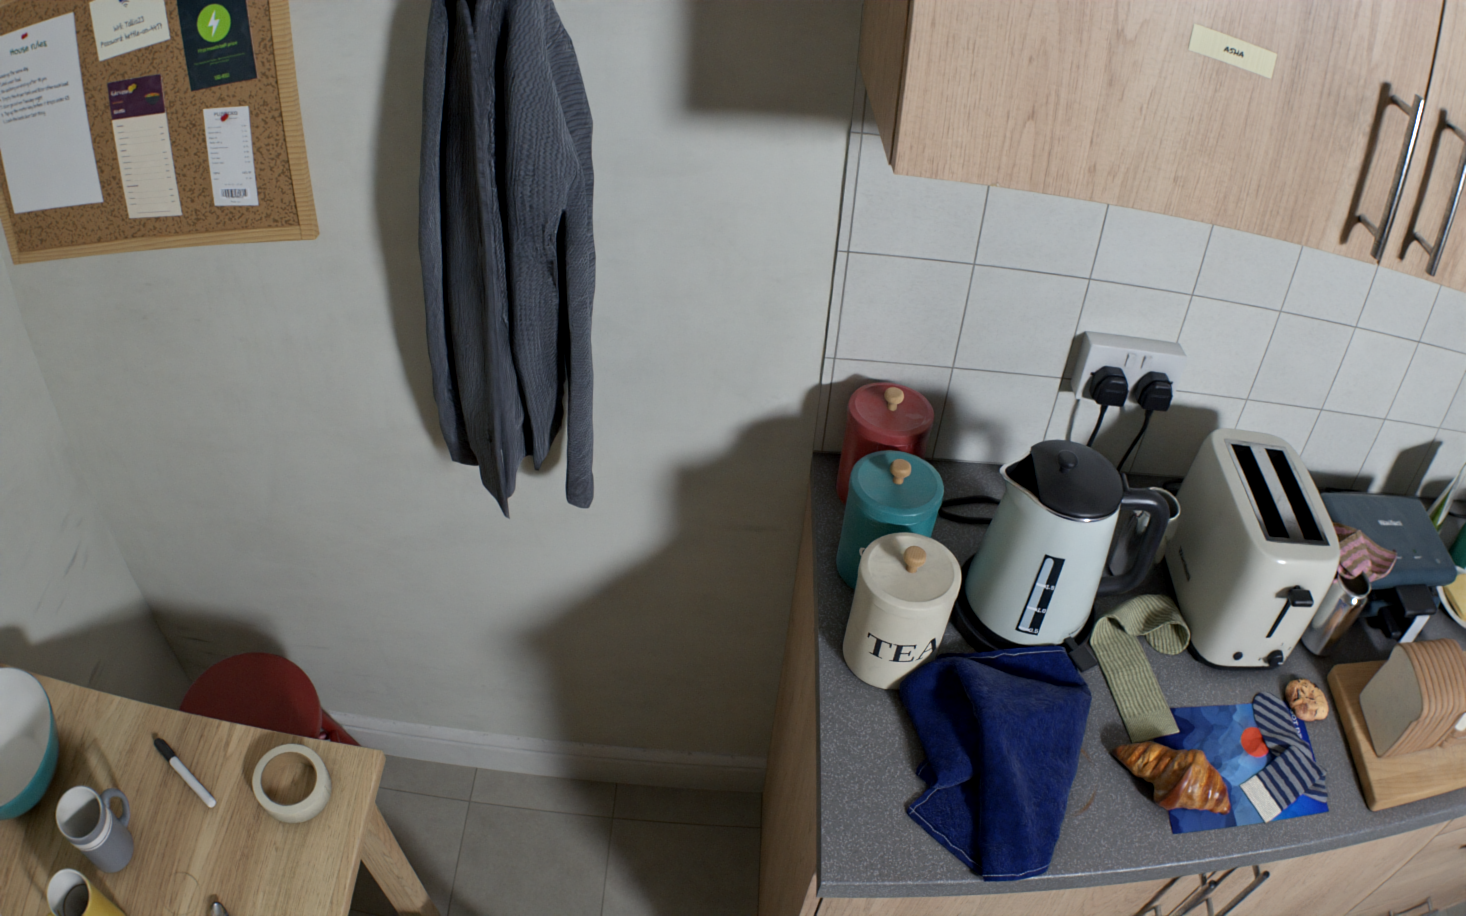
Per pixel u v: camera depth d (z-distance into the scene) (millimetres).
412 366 1227
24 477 1221
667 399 1246
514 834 1790
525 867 1736
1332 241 684
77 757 1020
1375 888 1088
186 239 1073
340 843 997
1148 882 947
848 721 972
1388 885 1091
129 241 1071
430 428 1299
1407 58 545
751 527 1395
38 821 930
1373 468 1236
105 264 1113
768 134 991
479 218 901
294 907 923
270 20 880
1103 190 688
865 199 1031
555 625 1575
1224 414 1194
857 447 1140
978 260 1073
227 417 1302
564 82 915
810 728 1063
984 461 1280
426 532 1442
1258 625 949
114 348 1216
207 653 1742
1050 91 637
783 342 1177
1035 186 693
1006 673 961
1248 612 940
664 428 1279
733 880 1739
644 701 1711
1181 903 1013
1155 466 1267
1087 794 898
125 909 870
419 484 1373
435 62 813
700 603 1515
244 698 1467
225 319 1180
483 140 865
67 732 1046
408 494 1389
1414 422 1165
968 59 627
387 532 1448
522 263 963
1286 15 553
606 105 975
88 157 982
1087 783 908
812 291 1125
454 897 1670
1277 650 973
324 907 930
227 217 1059
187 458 1365
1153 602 1081
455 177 910
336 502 1410
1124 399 1116
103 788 993
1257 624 948
